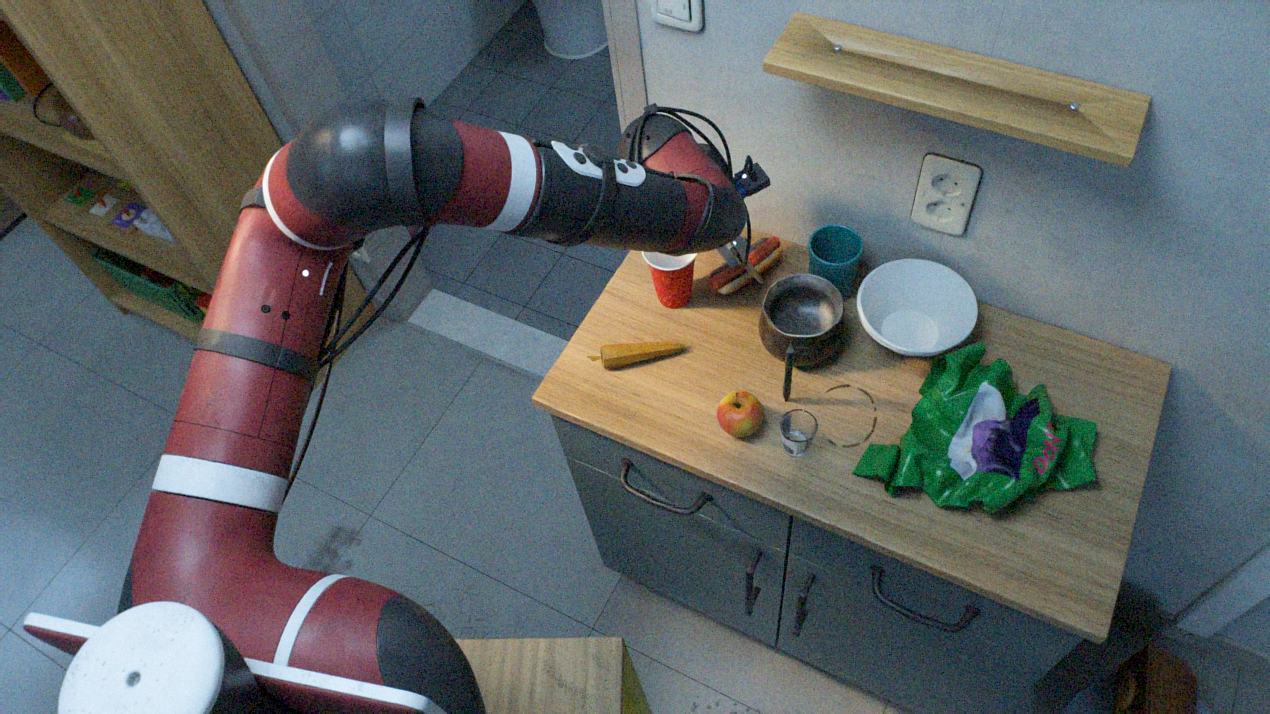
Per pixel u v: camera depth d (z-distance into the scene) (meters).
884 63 0.973
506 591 1.922
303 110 1.784
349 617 0.676
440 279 2.437
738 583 1.485
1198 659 1.721
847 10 1.008
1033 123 0.903
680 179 0.978
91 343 2.416
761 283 1.322
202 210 1.759
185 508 0.720
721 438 1.182
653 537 1.506
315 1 2.292
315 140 0.688
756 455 1.164
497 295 2.388
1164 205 1.009
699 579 1.568
